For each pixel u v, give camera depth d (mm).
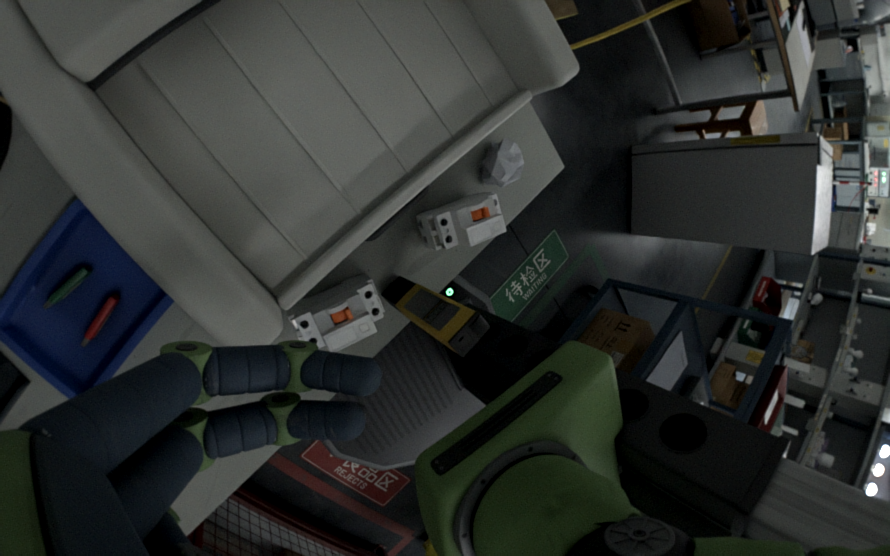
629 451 437
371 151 230
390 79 228
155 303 274
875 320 2004
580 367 414
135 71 157
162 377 76
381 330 390
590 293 1588
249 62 186
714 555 165
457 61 248
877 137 2828
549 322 1551
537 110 1356
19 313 215
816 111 3985
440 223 349
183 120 175
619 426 447
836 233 2315
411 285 353
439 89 245
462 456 359
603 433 431
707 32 1809
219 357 99
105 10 111
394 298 354
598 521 233
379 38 219
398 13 222
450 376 1027
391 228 379
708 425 400
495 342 781
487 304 1050
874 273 2095
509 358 712
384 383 933
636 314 1879
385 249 379
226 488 330
